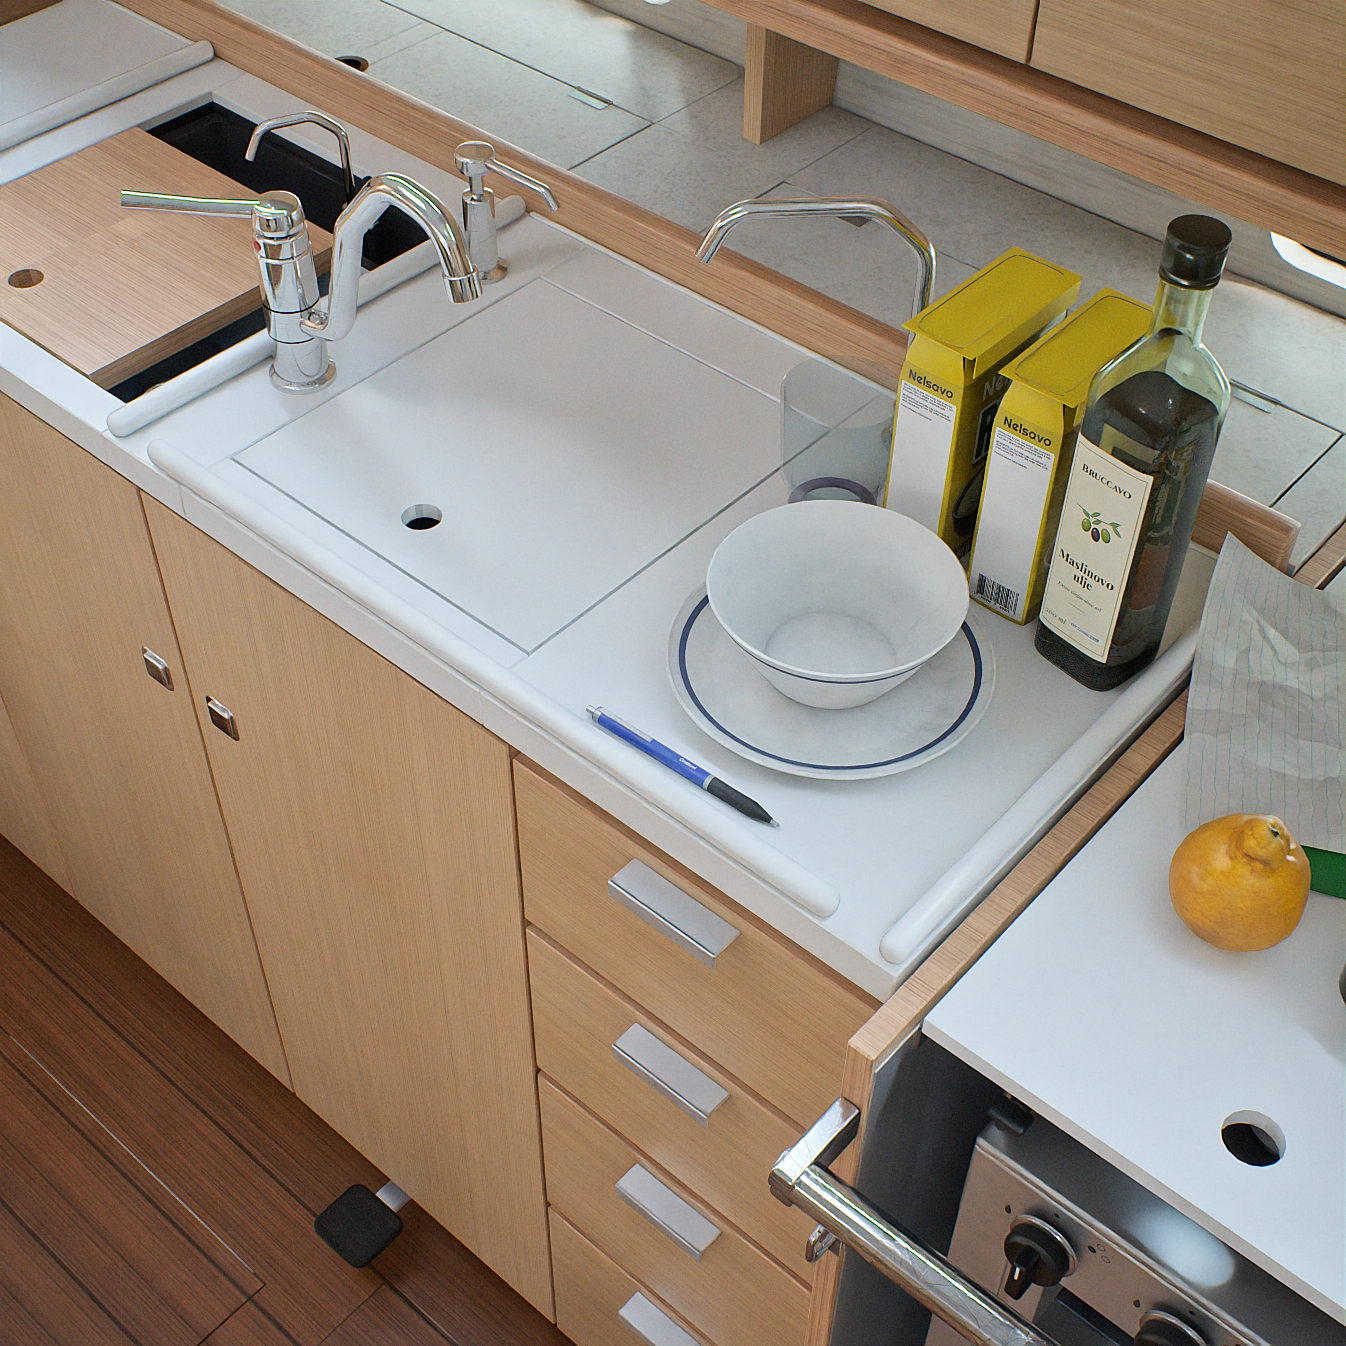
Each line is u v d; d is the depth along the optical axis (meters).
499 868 1.183
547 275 1.374
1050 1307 1.046
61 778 1.755
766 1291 1.267
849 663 1.063
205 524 1.197
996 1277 1.023
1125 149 1.158
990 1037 0.899
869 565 1.082
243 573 1.203
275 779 1.369
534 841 1.127
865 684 0.988
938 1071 0.998
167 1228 1.795
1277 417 1.252
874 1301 1.163
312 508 1.179
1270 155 1.088
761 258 1.386
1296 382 1.281
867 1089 0.910
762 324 1.325
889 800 1.007
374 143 1.511
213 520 1.185
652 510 1.182
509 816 1.131
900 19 1.237
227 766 1.424
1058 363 1.010
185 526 1.226
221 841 1.533
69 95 1.562
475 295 1.085
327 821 1.344
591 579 1.134
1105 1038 0.900
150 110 1.546
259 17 1.660
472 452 1.222
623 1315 1.428
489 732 1.090
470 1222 1.643
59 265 1.376
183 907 1.714
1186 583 1.138
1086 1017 0.908
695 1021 1.111
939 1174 1.127
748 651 0.993
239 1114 1.886
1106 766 1.042
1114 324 1.037
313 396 1.263
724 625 0.999
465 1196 1.612
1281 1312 0.886
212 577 1.242
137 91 1.564
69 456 1.297
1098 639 1.038
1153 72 1.111
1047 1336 0.843
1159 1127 0.865
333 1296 1.747
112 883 1.836
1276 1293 0.893
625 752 1.006
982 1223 0.996
